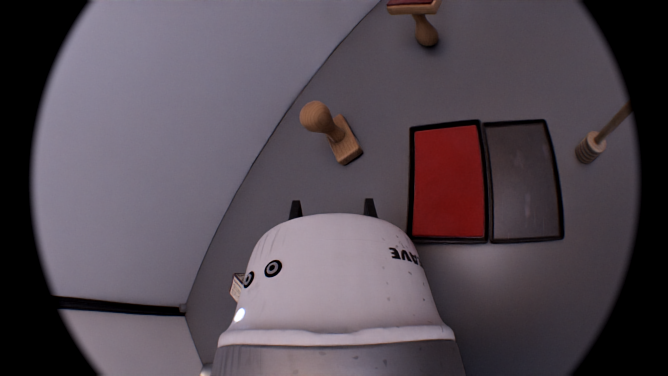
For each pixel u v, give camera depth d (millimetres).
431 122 205
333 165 260
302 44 301
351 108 273
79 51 100
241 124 314
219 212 366
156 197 267
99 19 99
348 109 275
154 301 335
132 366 188
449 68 208
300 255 65
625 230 66
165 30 165
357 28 330
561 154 118
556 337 78
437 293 154
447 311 144
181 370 259
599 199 87
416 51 241
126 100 174
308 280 57
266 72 294
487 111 172
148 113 206
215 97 264
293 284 56
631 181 68
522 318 103
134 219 249
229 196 365
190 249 356
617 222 72
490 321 119
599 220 83
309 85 344
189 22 179
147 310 311
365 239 71
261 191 327
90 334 167
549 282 100
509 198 140
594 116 97
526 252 121
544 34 136
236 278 193
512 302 114
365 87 271
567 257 96
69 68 99
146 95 192
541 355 79
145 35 150
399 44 262
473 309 132
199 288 373
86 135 148
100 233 205
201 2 172
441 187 169
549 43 132
